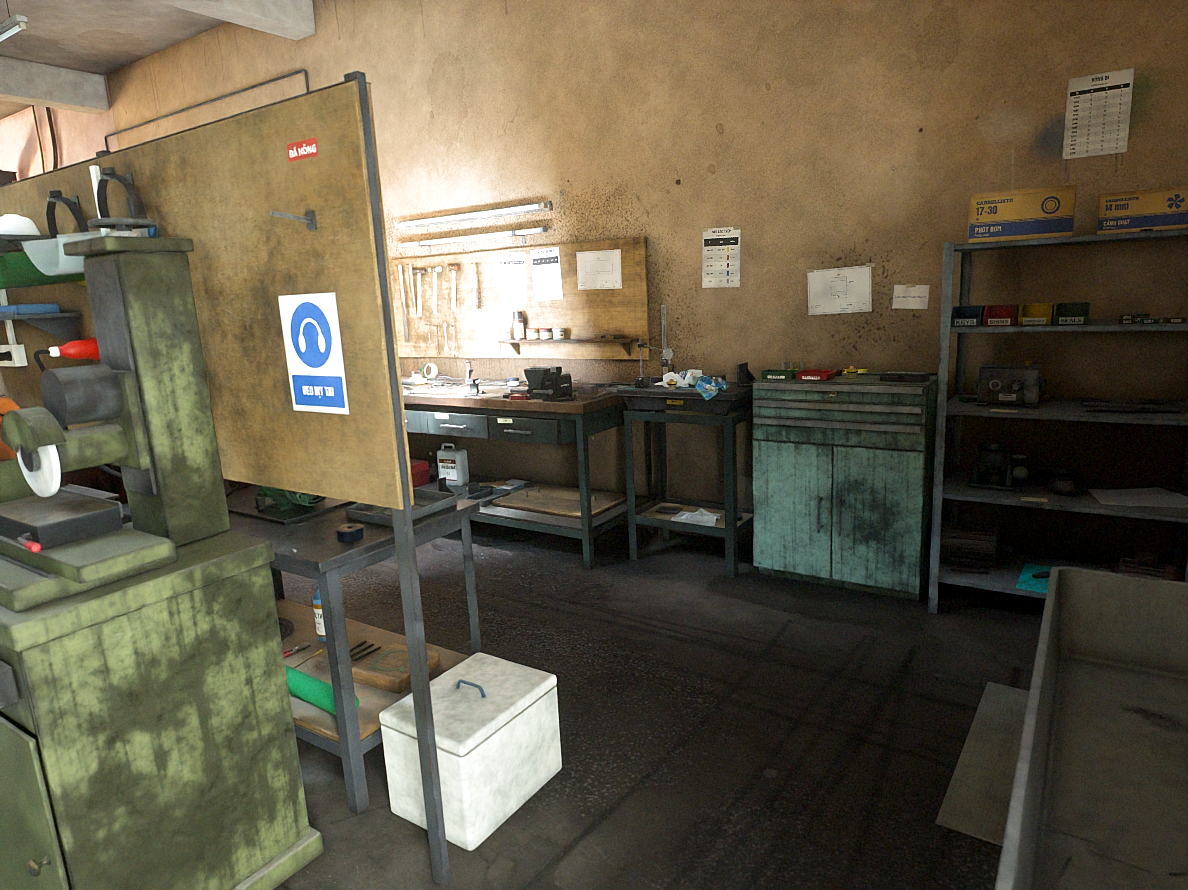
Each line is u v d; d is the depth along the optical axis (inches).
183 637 62.81
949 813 76.45
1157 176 109.73
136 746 60.27
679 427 162.58
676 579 141.68
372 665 92.48
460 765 72.79
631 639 118.34
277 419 69.71
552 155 166.73
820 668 106.60
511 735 78.56
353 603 138.07
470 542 93.00
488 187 178.44
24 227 83.49
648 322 160.84
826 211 136.58
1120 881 37.04
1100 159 113.02
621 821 77.96
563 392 145.36
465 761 72.83
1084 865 38.14
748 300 148.18
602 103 157.34
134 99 254.93
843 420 126.50
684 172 150.28
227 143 65.58
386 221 199.66
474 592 94.29
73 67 252.83
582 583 142.05
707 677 105.71
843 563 130.91
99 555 55.29
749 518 145.16
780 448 133.14
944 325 112.64
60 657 55.27
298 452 68.90
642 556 154.75
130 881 60.65
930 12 121.41
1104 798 42.86
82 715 56.79
